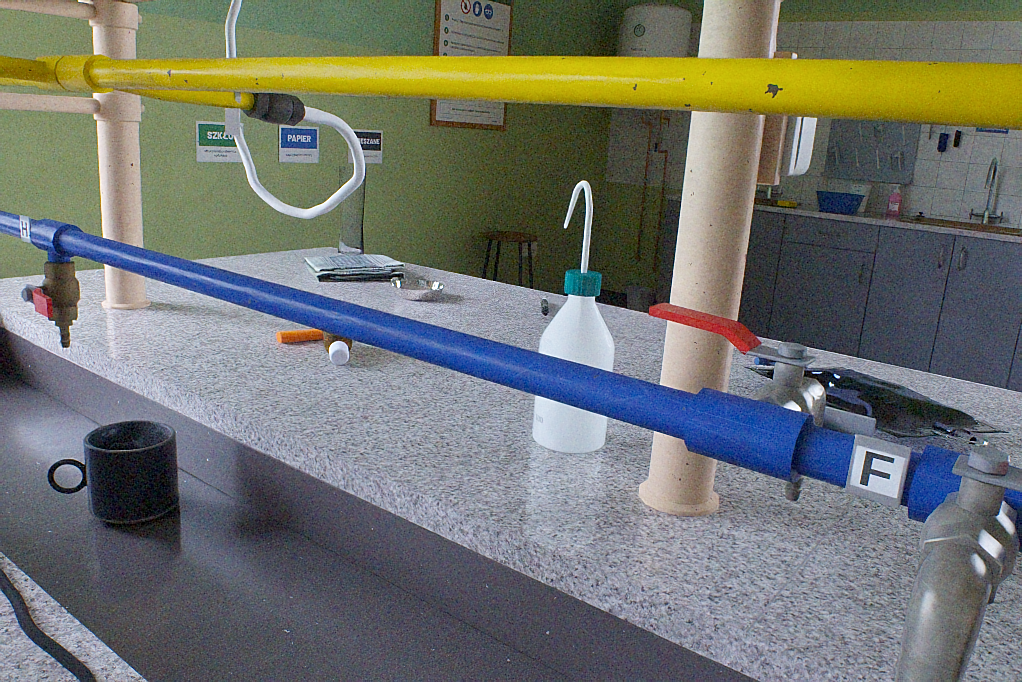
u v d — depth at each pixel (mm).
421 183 4201
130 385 933
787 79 290
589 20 5134
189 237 3188
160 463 764
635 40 4880
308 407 834
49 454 905
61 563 691
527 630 611
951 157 4335
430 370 991
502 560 615
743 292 4551
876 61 277
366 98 3779
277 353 1016
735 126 579
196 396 847
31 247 2709
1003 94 249
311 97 3524
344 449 734
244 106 725
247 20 3191
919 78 264
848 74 278
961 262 3850
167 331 1079
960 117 261
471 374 412
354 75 423
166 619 627
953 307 3904
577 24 5036
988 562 224
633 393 354
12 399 1062
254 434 791
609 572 557
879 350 4151
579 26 5058
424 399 884
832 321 4274
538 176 5037
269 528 781
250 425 793
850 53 4559
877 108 275
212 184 3222
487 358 400
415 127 4080
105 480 744
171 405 882
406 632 635
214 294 539
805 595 544
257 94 727
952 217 4381
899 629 510
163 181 3050
